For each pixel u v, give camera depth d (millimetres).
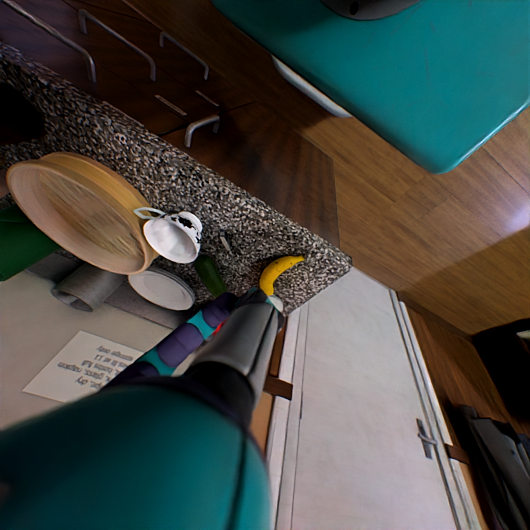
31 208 383
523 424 1454
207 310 103
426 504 766
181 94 512
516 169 922
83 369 485
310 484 619
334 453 706
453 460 920
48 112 296
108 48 456
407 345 1293
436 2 137
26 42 325
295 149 740
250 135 591
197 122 381
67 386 457
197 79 640
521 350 1884
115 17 591
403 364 1182
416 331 1454
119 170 343
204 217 380
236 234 395
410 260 1400
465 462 942
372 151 982
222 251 438
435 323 1685
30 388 429
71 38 401
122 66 440
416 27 145
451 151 193
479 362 1679
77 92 288
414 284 1554
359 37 154
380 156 991
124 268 477
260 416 646
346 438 758
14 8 305
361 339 1123
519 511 797
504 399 1527
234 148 486
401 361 1189
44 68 282
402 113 180
